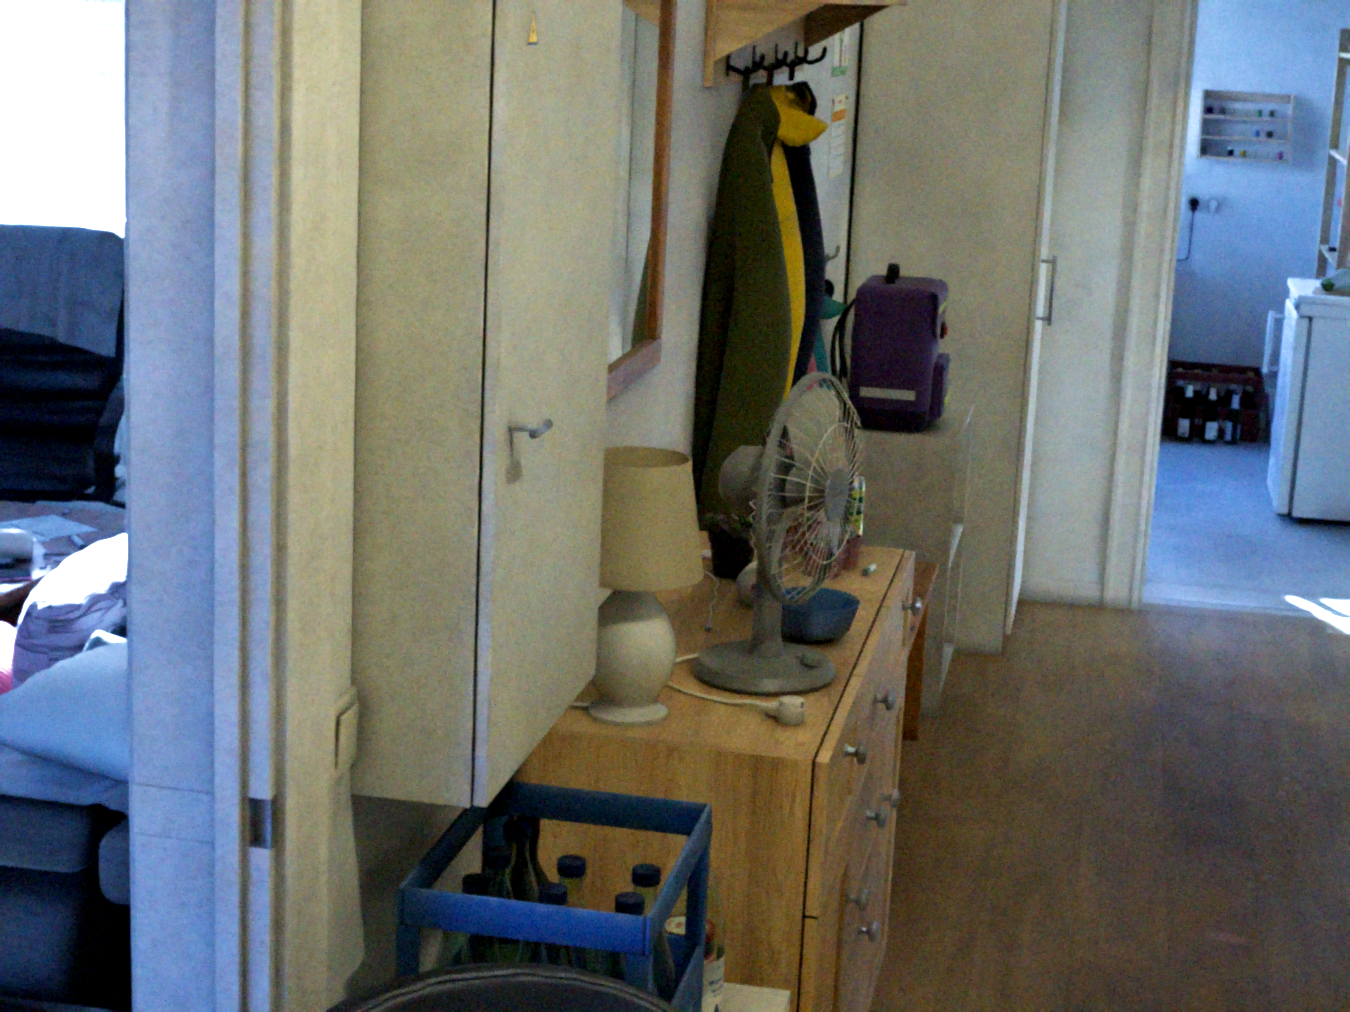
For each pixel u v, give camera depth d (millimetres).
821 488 3156
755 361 4135
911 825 5114
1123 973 4375
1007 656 6470
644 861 3026
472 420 2267
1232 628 6872
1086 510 7003
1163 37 6648
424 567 2311
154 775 2163
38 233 6360
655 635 3032
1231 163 9977
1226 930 4602
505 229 2229
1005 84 6141
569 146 2456
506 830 2627
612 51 2618
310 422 2128
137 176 2038
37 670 3523
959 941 4493
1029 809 5249
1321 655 6624
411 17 2193
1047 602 7073
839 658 3408
